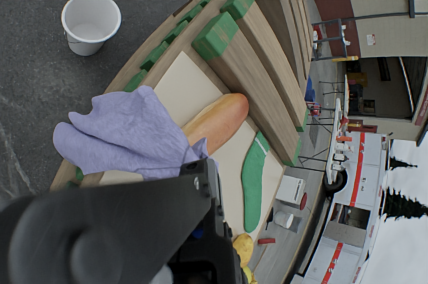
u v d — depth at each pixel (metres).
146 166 0.133
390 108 7.562
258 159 0.399
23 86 0.606
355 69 10.438
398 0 2.261
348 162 4.691
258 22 0.313
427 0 1.793
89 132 0.203
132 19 0.934
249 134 0.378
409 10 2.200
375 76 8.998
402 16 2.546
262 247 2.525
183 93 0.257
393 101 7.514
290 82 0.429
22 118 0.626
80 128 0.229
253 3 0.299
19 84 0.589
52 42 0.662
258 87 0.324
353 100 9.196
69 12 0.555
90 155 0.173
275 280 3.556
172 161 0.124
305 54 0.563
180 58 0.246
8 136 0.582
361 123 7.798
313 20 3.732
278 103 0.386
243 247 0.351
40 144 0.704
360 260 3.101
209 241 0.050
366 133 4.594
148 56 0.517
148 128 0.151
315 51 2.923
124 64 0.960
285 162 0.504
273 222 2.641
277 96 0.380
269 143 0.448
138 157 0.148
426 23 2.044
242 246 0.353
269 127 0.376
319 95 3.922
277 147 0.443
